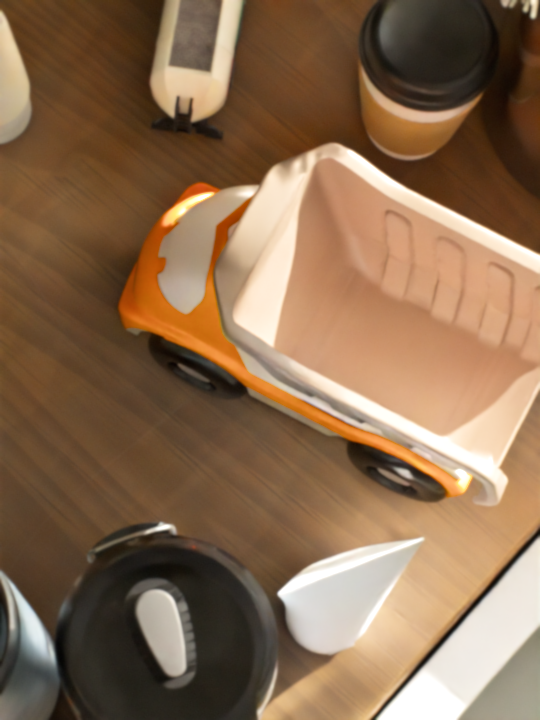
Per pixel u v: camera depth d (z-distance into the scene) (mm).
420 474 852
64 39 956
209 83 889
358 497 900
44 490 895
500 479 772
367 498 900
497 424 826
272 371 802
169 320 844
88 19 959
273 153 944
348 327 844
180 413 907
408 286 845
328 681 877
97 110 946
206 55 893
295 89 954
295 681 876
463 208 941
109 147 941
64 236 928
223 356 849
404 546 735
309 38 961
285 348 826
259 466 902
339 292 844
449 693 888
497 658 893
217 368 861
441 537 897
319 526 896
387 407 835
